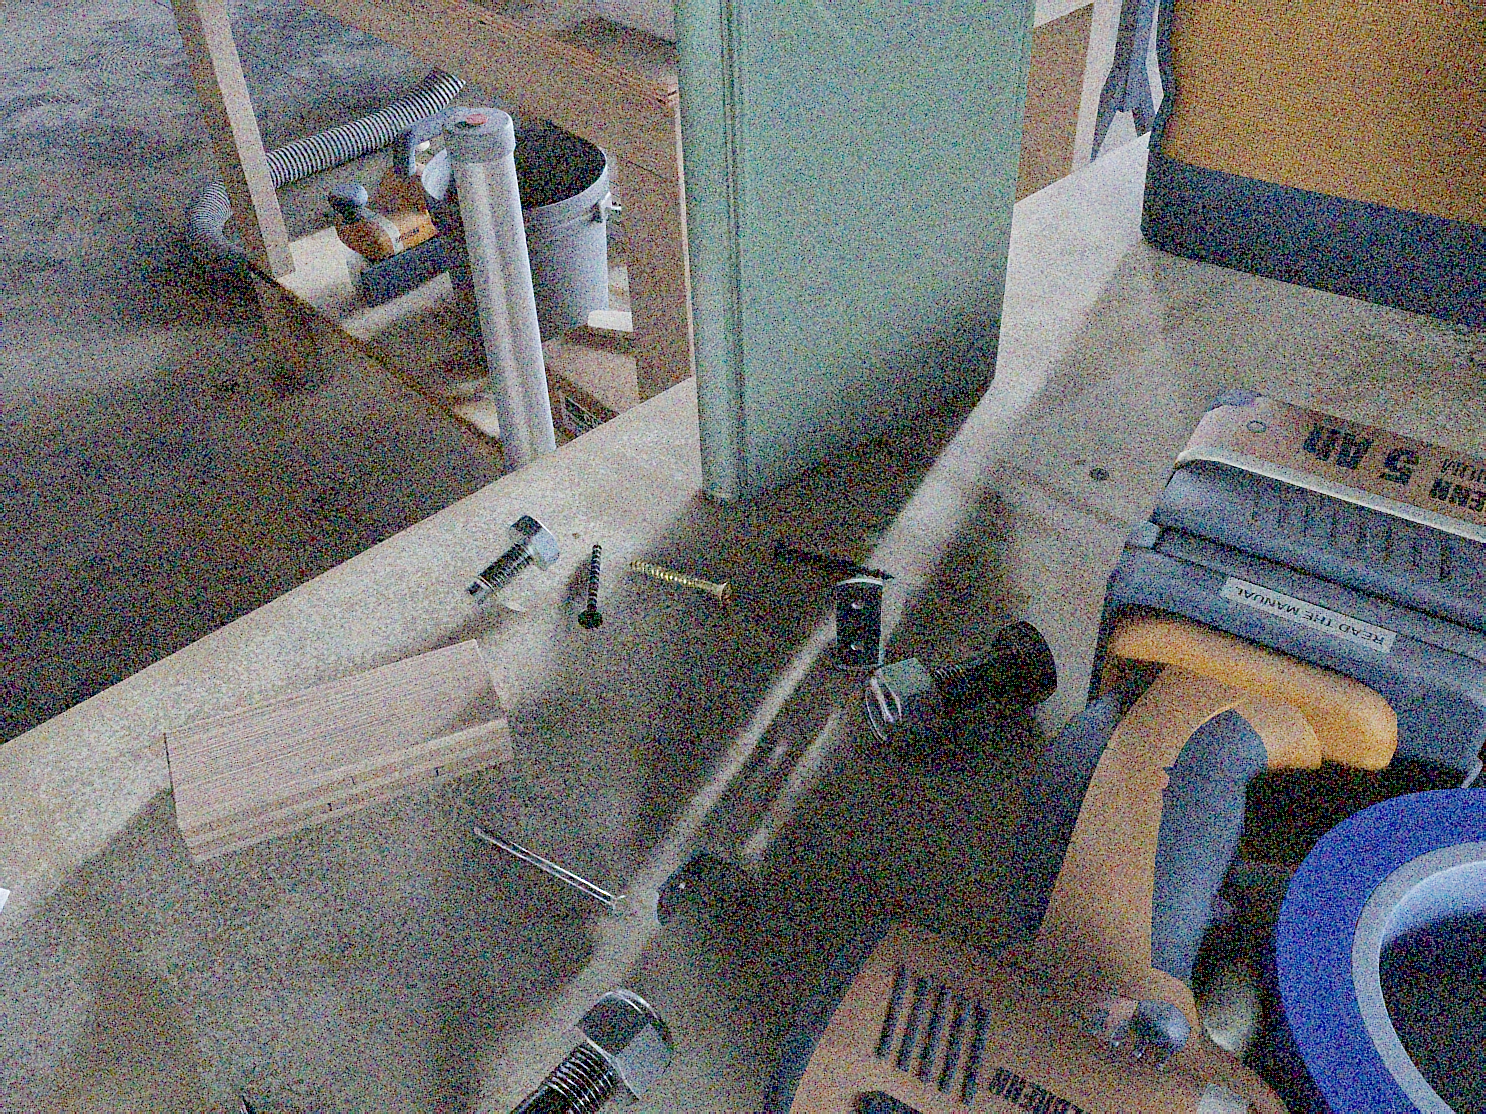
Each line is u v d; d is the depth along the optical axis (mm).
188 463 2100
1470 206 524
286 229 2651
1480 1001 336
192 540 1964
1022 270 600
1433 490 357
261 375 2275
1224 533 356
